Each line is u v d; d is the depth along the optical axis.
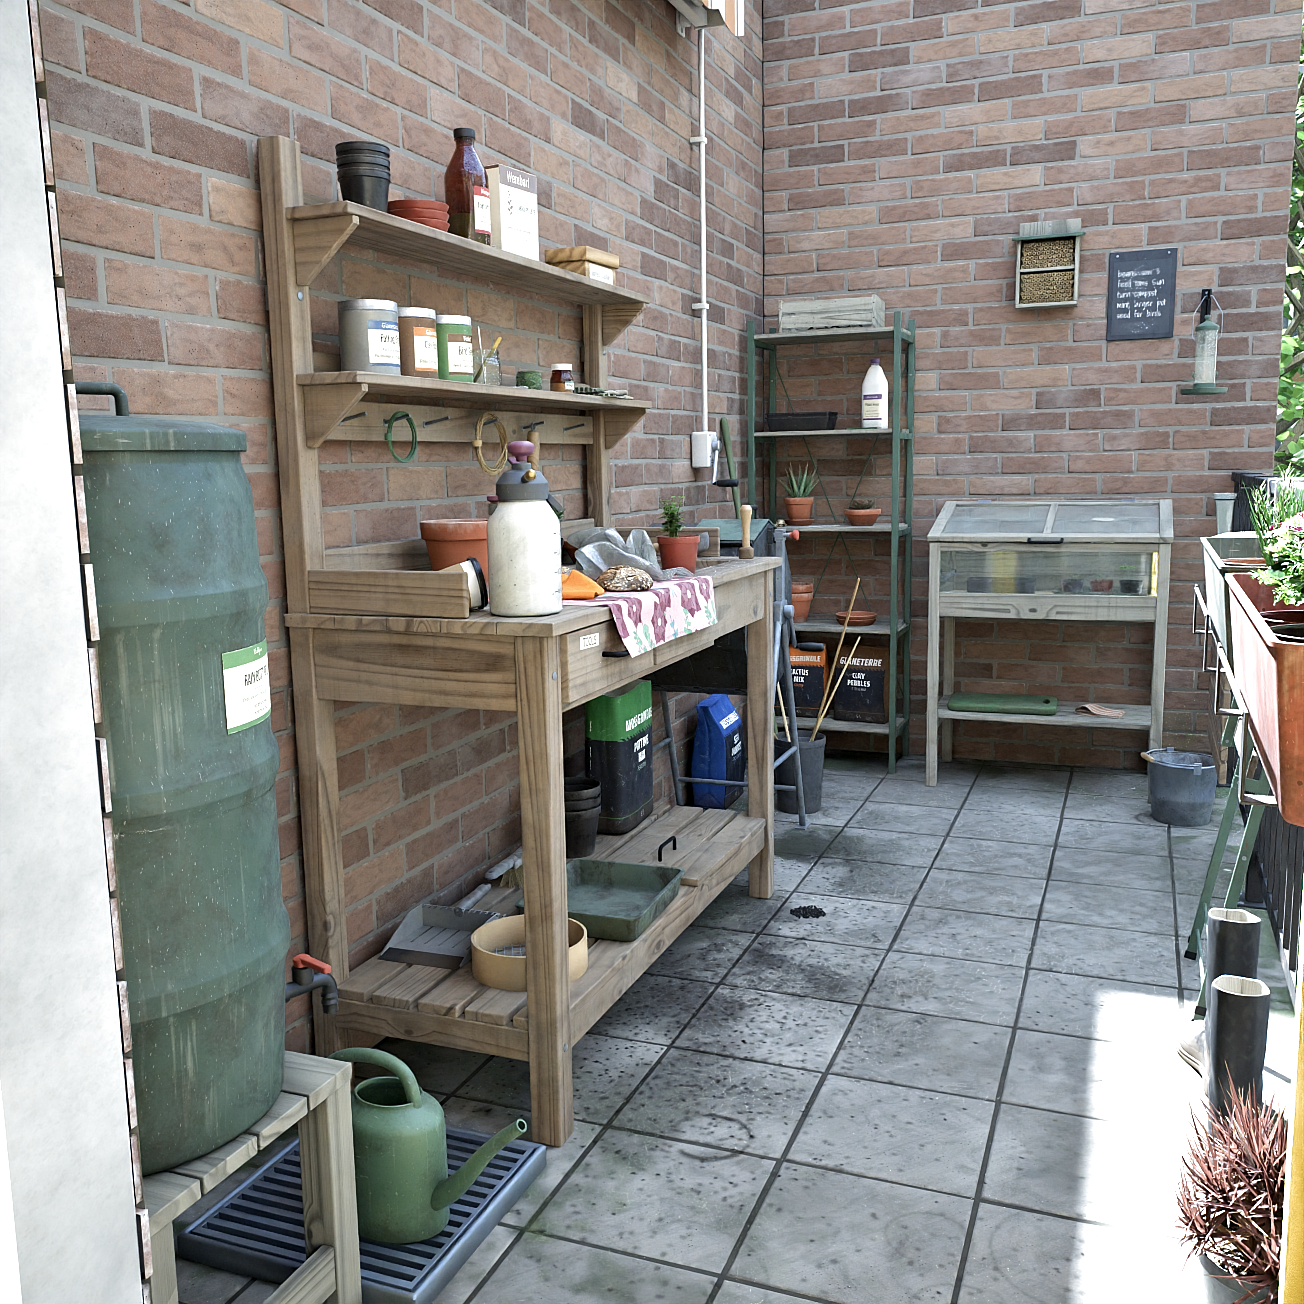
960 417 4.469
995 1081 2.251
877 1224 1.838
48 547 1.018
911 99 4.374
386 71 2.336
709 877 2.758
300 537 2.065
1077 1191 1.912
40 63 0.995
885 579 4.657
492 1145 1.691
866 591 4.692
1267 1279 1.460
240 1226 1.804
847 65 4.437
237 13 1.957
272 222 1.994
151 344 1.813
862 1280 1.714
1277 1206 1.466
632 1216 1.870
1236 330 4.104
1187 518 4.243
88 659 1.075
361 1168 1.748
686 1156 2.028
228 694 1.358
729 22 3.588
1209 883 2.730
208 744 1.337
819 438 4.673
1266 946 2.837
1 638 0.979
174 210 1.849
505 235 2.526
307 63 2.122
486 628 1.948
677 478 3.881
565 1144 2.069
